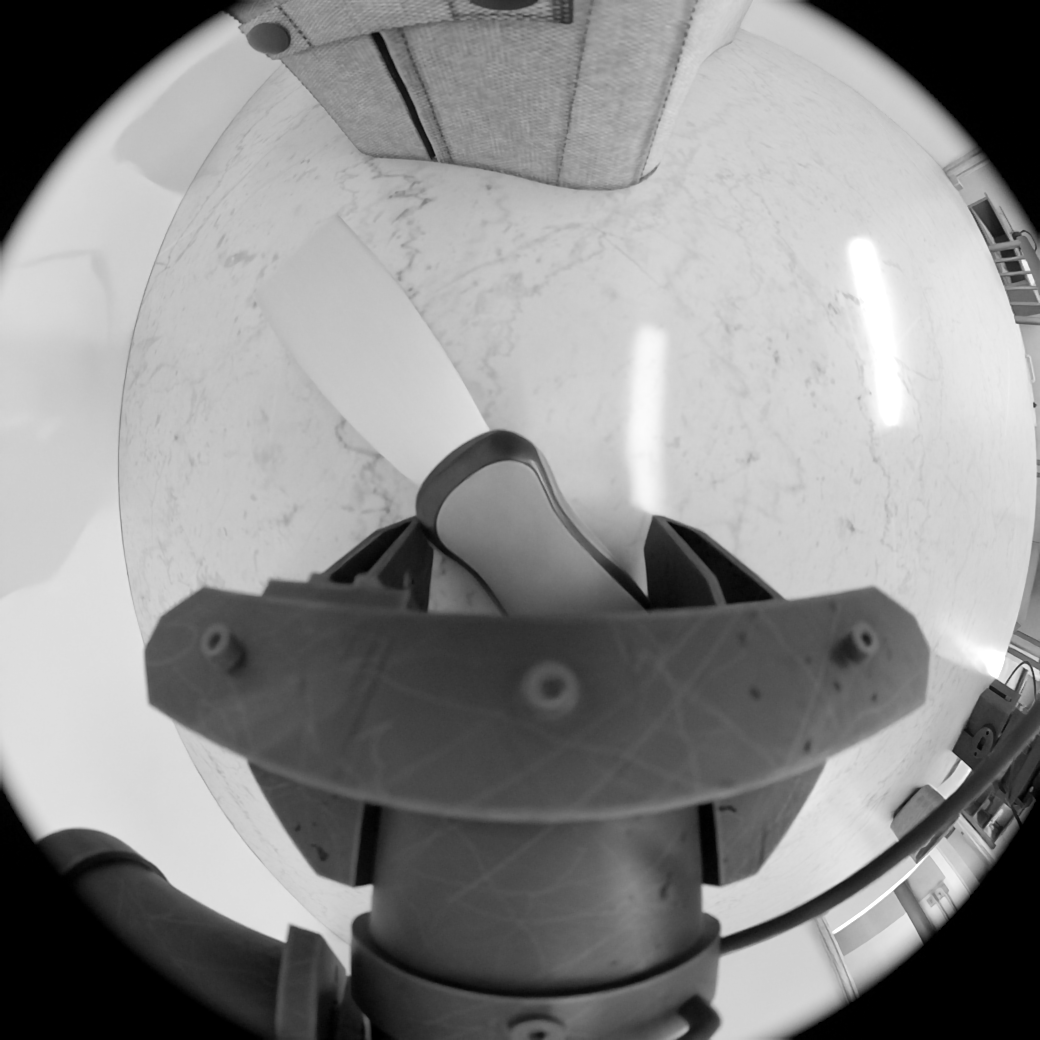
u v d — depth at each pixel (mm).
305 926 167
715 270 101
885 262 88
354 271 83
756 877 144
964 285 74
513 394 111
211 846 125
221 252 106
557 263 104
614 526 115
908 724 121
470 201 102
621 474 112
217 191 99
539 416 111
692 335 105
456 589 120
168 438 119
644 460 111
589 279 104
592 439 112
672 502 113
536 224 102
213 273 108
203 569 126
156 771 111
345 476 117
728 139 87
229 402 115
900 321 93
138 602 134
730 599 86
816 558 112
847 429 105
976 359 85
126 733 98
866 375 101
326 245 80
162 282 108
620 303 105
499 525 89
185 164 77
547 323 107
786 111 73
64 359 61
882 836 146
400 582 84
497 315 108
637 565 116
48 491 66
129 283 92
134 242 79
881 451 104
